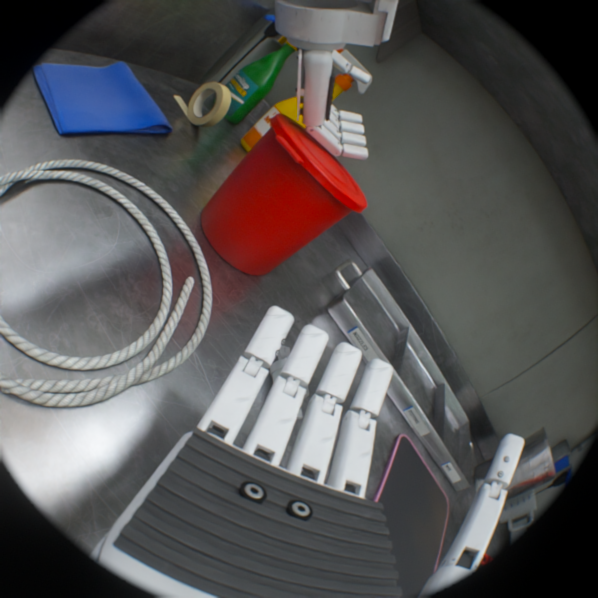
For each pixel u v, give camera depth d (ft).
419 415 1.261
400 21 1.399
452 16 1.046
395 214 2.138
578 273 1.538
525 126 1.402
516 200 1.698
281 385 0.447
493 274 1.900
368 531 0.230
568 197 1.399
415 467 1.102
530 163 1.569
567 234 1.537
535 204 1.629
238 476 0.255
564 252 1.578
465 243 1.954
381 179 2.120
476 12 0.813
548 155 1.347
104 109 0.893
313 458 0.364
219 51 2.047
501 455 0.346
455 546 0.230
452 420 1.789
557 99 0.815
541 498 1.843
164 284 0.738
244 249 0.971
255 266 1.032
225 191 0.944
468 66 1.489
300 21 0.536
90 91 0.876
